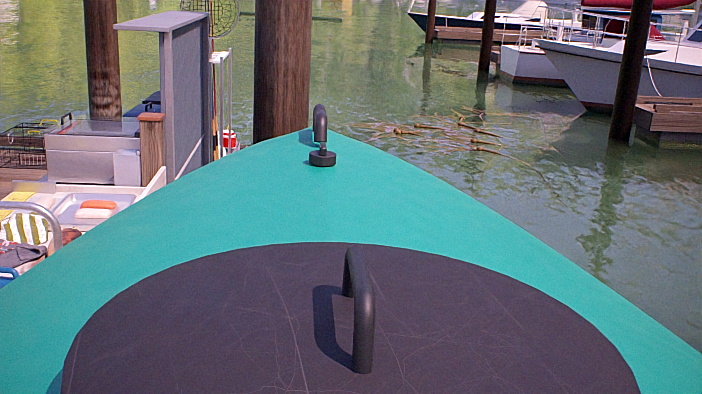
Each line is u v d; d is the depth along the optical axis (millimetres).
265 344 334
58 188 2931
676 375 454
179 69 3363
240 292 387
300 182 760
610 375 335
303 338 342
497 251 622
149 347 325
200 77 4102
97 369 312
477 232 670
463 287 412
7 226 2374
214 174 818
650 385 421
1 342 440
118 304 376
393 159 941
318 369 316
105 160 3135
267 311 367
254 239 580
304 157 875
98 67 6983
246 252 452
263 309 369
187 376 303
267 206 672
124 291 395
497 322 372
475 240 640
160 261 542
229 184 760
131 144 3121
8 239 2349
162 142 2971
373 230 618
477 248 616
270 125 3864
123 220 686
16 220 2397
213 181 782
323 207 674
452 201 776
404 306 383
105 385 299
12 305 507
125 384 298
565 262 670
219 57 5217
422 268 436
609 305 568
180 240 588
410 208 703
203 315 358
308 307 375
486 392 306
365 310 311
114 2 6920
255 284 398
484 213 767
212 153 5304
